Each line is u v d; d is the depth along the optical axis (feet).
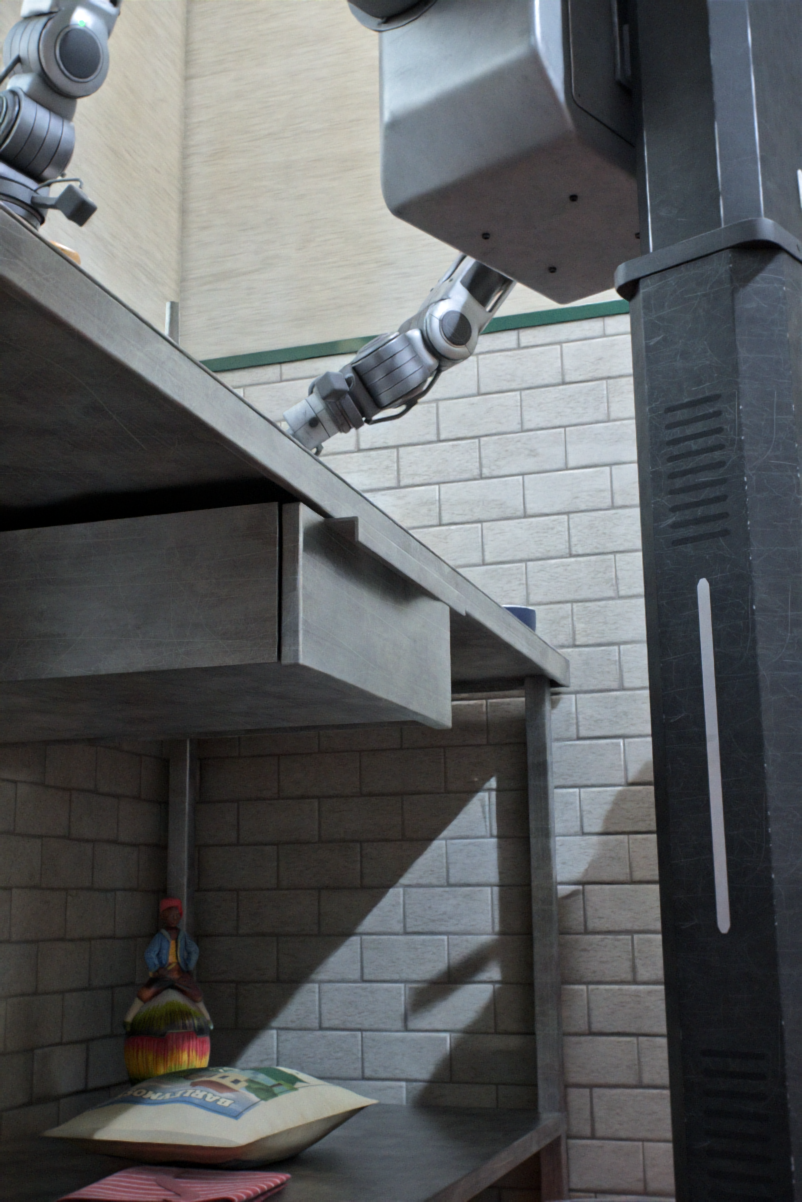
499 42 3.270
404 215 3.639
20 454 3.865
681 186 3.126
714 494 2.896
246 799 8.197
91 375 3.307
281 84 9.130
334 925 7.864
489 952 7.555
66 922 7.200
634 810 7.458
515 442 8.095
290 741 8.174
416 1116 6.982
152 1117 5.387
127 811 7.870
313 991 7.829
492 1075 7.419
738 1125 2.652
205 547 4.201
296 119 9.038
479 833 7.704
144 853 8.018
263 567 4.125
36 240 2.805
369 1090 7.615
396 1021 7.644
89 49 4.083
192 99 9.337
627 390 7.941
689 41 3.173
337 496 4.354
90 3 4.085
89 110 8.120
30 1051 6.807
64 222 7.750
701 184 3.092
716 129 3.089
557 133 3.289
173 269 9.001
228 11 9.386
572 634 7.765
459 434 8.218
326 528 4.296
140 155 8.688
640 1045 7.210
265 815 8.132
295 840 8.043
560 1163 7.015
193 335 8.962
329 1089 6.039
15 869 6.800
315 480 4.183
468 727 7.844
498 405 8.176
